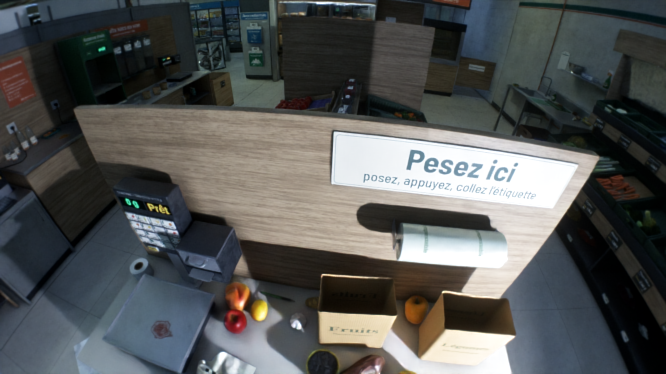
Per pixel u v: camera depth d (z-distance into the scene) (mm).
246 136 590
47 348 1137
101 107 595
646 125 1749
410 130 530
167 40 3343
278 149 600
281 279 935
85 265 1734
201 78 3837
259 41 5553
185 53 3911
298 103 2445
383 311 808
